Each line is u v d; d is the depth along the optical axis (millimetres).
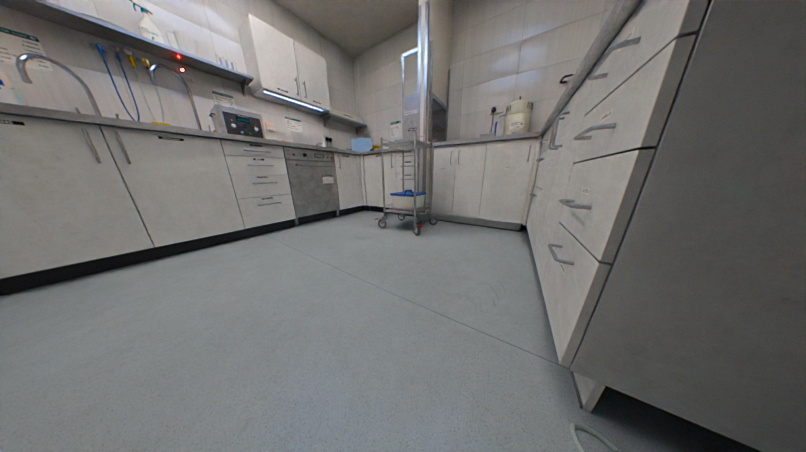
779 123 187
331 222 2089
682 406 289
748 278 223
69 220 845
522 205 1553
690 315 260
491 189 1663
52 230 812
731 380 252
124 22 1148
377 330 606
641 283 283
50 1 946
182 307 704
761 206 205
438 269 1010
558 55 1550
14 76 902
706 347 258
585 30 1423
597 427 352
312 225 1965
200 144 1199
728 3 185
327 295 790
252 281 894
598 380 351
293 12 1966
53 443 323
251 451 324
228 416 374
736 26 186
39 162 766
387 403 403
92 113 1107
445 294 793
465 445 334
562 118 737
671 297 267
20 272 762
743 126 199
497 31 1739
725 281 234
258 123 1585
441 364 490
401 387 435
